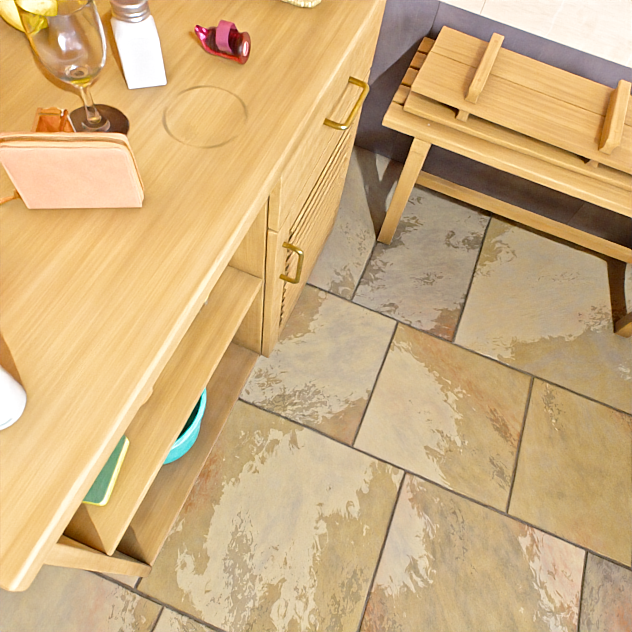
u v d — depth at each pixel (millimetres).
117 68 627
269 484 1151
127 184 500
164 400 787
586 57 1224
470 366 1356
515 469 1242
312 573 1079
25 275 483
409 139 1593
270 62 668
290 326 1346
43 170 472
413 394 1297
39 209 519
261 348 1185
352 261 1468
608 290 1531
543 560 1149
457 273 1493
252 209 557
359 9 746
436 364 1347
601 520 1208
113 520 701
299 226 909
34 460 408
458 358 1363
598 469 1266
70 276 488
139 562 911
